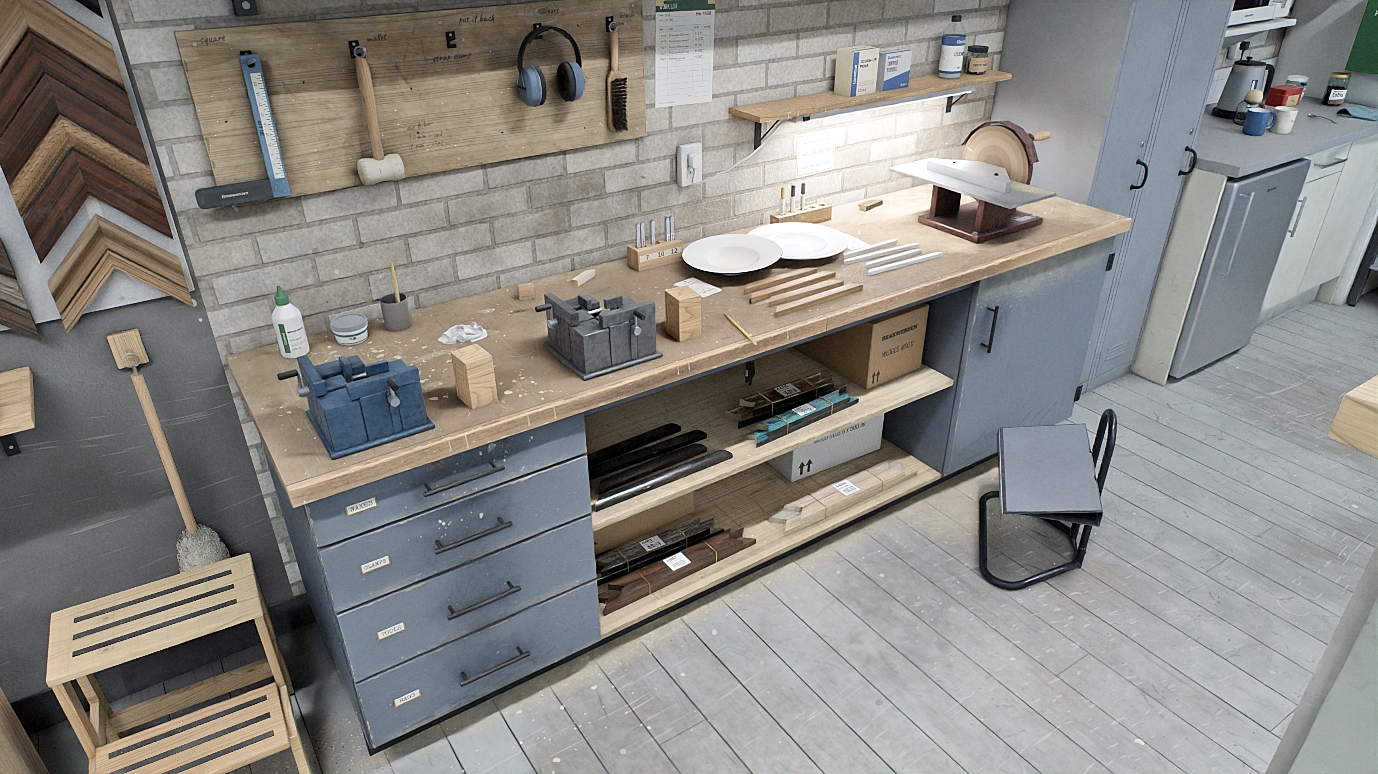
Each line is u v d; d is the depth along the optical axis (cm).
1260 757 208.8
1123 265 330.2
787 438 246.6
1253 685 227.4
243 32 180.8
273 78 187.3
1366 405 35.6
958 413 277.8
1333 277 417.1
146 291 191.1
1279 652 237.0
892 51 271.8
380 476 169.0
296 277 208.7
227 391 210.7
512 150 223.6
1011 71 309.9
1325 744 63.5
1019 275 265.1
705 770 207.3
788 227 268.8
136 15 171.4
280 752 212.8
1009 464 266.3
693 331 210.1
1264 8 322.9
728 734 215.9
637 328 194.0
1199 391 357.4
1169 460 315.4
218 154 187.4
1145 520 286.2
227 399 211.5
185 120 183.1
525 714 221.8
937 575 264.5
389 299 218.0
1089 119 290.8
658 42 235.7
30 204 172.1
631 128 240.0
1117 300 338.5
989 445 296.5
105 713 202.6
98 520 206.4
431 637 196.1
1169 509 291.0
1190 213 332.7
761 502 278.7
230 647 238.7
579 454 198.1
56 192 172.1
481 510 189.3
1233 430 332.1
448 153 214.8
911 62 289.6
